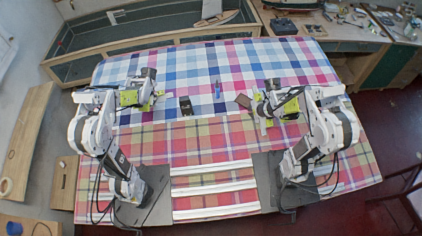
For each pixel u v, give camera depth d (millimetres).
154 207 663
